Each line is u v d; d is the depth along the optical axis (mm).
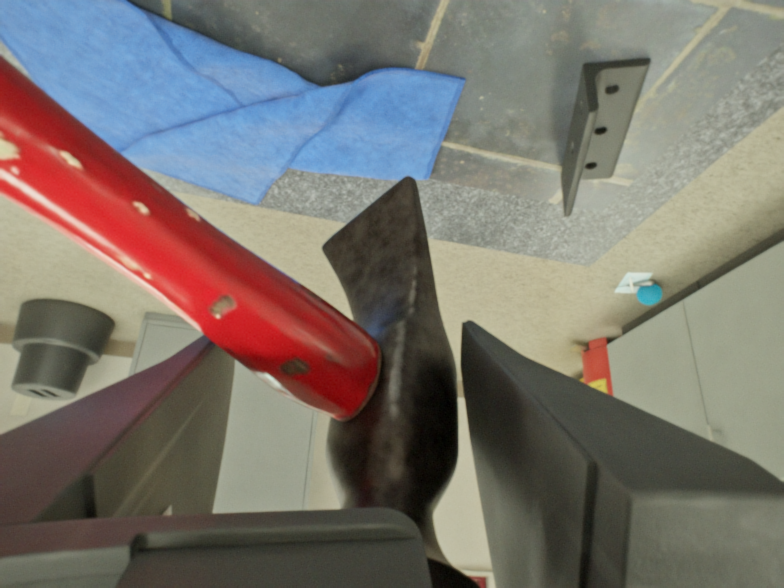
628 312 2720
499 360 116
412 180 169
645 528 70
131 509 84
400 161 454
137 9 341
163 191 109
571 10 341
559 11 342
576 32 354
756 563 72
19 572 58
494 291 2593
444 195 504
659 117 413
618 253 2264
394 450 117
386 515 64
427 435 122
